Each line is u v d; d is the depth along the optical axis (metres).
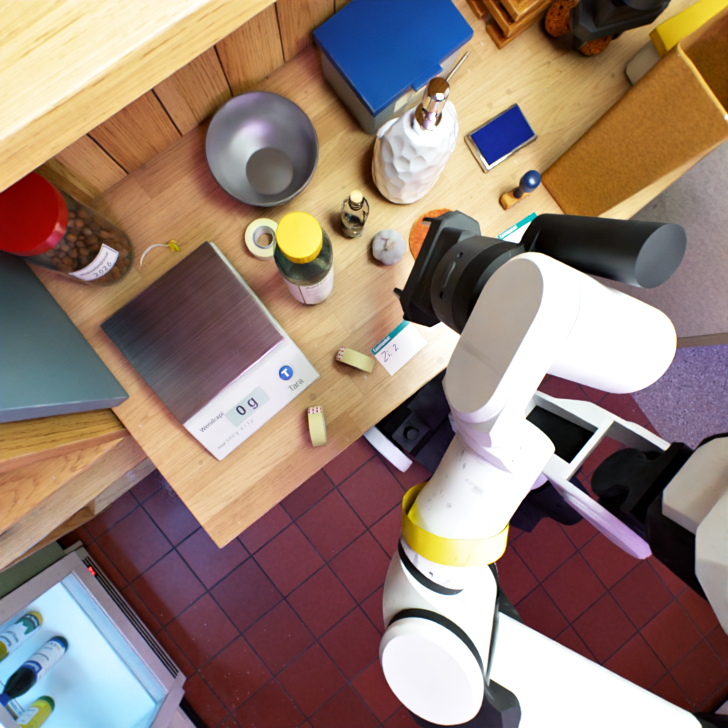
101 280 0.524
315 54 0.577
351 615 1.416
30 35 0.165
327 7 0.541
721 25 0.450
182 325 0.505
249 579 1.391
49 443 0.414
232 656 1.381
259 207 0.567
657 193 0.615
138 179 0.554
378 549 1.428
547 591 1.474
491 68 0.598
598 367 0.233
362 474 1.429
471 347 0.250
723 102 0.493
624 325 0.224
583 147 0.503
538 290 0.208
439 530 0.280
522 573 1.468
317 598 1.408
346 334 0.573
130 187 0.553
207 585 1.379
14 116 0.164
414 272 0.407
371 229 0.579
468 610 0.291
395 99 0.522
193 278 0.507
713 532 0.359
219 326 0.508
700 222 0.892
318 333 0.570
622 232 0.215
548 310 0.203
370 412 0.574
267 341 0.513
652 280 0.214
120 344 0.498
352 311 0.574
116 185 0.552
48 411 0.404
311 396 0.567
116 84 0.176
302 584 1.405
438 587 0.292
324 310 0.571
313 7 0.525
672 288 1.060
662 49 0.549
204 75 0.500
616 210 0.609
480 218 0.592
